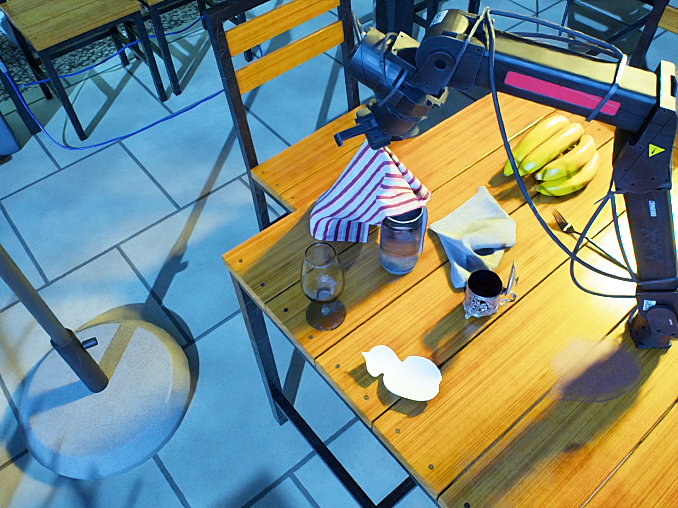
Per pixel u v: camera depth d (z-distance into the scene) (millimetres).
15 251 1981
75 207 2103
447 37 608
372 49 665
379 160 910
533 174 1127
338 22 1507
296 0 1386
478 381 862
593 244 1006
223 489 1473
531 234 1034
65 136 2354
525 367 874
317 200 1069
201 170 2204
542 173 1067
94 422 1507
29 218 2076
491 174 1130
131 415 1519
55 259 1955
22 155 2290
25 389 1600
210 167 2213
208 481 1486
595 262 992
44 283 1893
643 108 596
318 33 1480
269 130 2337
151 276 1899
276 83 2532
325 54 2660
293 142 2288
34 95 2536
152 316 1803
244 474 1495
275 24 1379
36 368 1634
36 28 2034
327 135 1624
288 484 1477
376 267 998
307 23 2831
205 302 1830
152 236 2006
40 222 2062
